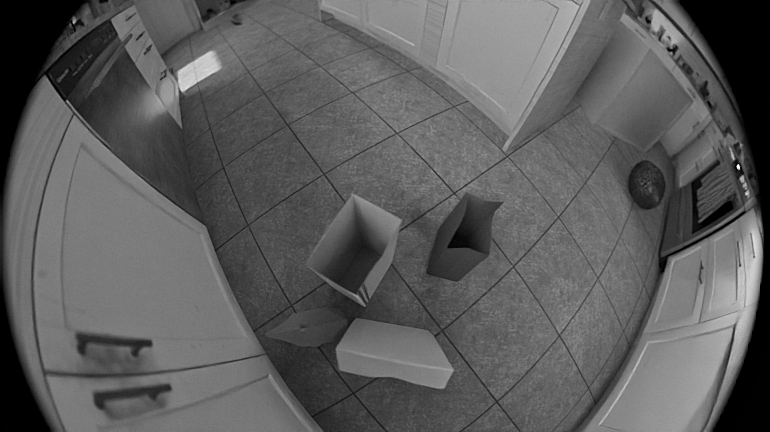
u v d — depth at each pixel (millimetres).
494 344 717
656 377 351
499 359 701
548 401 639
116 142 290
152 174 447
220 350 404
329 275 637
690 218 556
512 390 664
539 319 739
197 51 1345
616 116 935
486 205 584
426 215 848
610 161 991
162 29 1215
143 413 133
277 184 879
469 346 717
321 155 918
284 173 894
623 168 987
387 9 861
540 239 830
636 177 807
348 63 1119
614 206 894
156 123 552
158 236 400
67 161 124
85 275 148
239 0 1467
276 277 775
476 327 736
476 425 629
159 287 329
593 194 908
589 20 306
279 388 520
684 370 228
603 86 864
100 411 71
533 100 660
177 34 1447
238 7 1535
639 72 549
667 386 268
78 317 109
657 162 1072
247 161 914
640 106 753
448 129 971
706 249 361
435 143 944
